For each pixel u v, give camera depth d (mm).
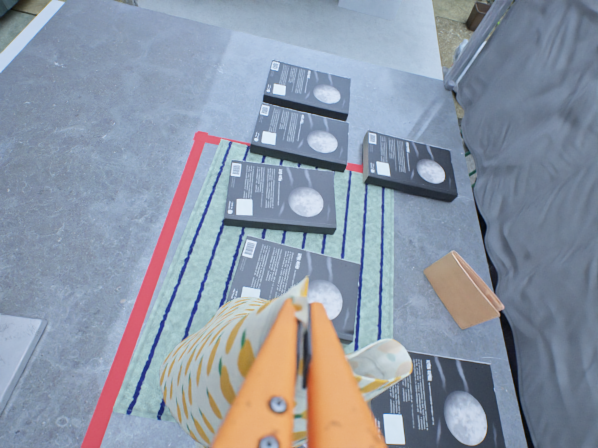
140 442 404
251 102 731
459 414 459
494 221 656
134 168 593
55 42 712
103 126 626
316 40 1825
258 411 55
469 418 459
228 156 639
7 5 1729
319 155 646
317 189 605
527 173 582
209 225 559
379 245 601
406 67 1853
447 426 448
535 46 618
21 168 553
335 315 493
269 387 60
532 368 510
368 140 689
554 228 512
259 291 490
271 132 656
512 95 662
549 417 463
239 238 557
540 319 518
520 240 571
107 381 428
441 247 629
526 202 583
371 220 625
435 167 694
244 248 520
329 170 668
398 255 602
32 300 459
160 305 481
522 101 643
